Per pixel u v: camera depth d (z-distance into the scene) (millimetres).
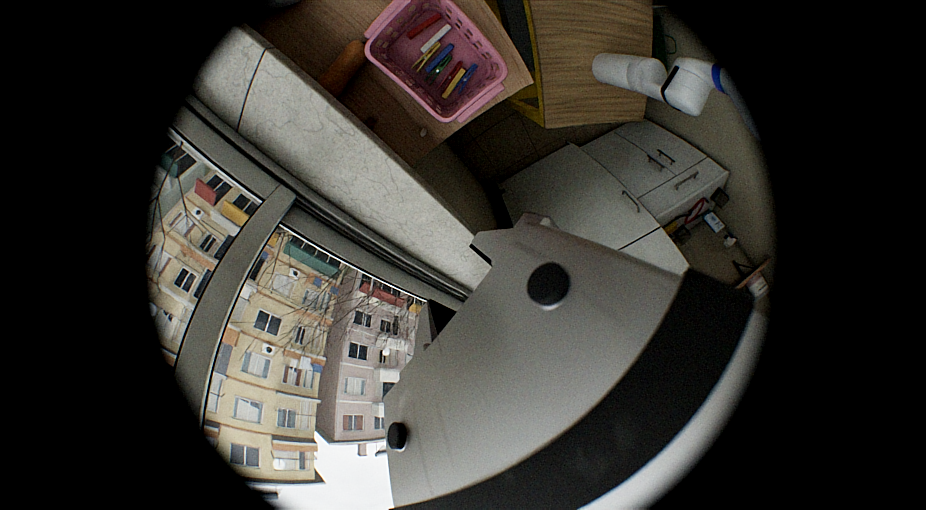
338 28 171
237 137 163
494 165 1279
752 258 301
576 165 951
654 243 522
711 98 262
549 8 215
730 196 393
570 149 1038
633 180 744
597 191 793
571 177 936
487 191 1453
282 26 120
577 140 1117
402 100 318
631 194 664
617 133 925
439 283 569
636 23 176
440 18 192
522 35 493
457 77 282
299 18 124
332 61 220
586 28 237
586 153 941
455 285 603
